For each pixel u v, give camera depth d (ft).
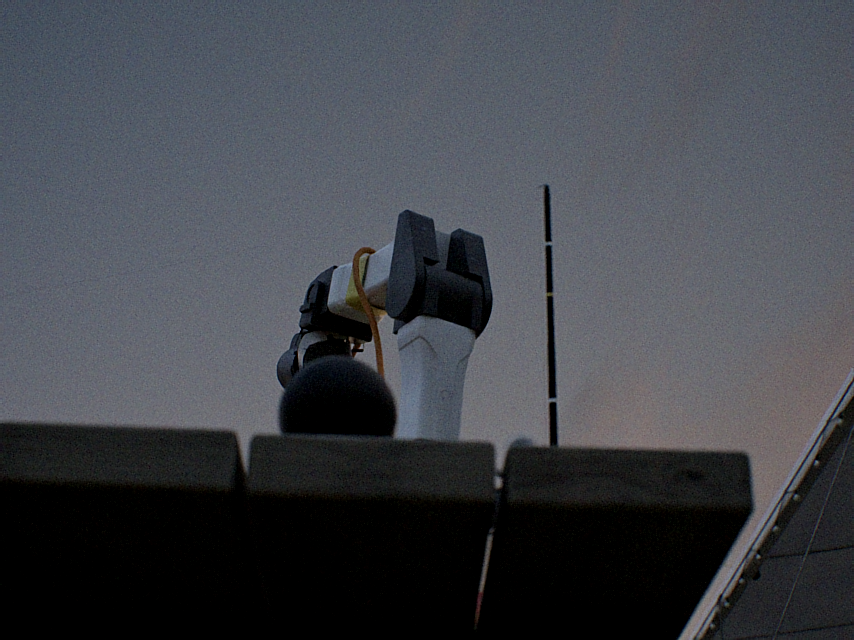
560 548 2.634
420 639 3.044
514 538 2.596
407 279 4.439
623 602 2.889
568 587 2.818
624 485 2.487
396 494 2.466
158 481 2.456
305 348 5.167
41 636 3.029
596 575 2.755
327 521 2.551
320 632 3.048
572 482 2.489
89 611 3.046
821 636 18.990
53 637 3.028
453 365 4.353
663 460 2.515
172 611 3.024
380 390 2.672
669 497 2.476
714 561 2.675
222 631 3.045
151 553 2.722
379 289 4.838
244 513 2.649
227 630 3.046
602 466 2.507
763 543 14.637
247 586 2.868
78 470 2.464
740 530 2.541
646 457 2.517
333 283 5.118
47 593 2.996
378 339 4.711
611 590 2.827
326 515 2.526
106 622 3.049
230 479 2.466
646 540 2.589
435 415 4.251
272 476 2.478
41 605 3.024
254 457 2.498
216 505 2.502
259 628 3.050
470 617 2.998
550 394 24.683
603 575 2.754
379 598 2.906
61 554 2.746
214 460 2.479
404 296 4.422
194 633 3.041
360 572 2.775
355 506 2.486
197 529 2.605
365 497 2.465
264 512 2.523
